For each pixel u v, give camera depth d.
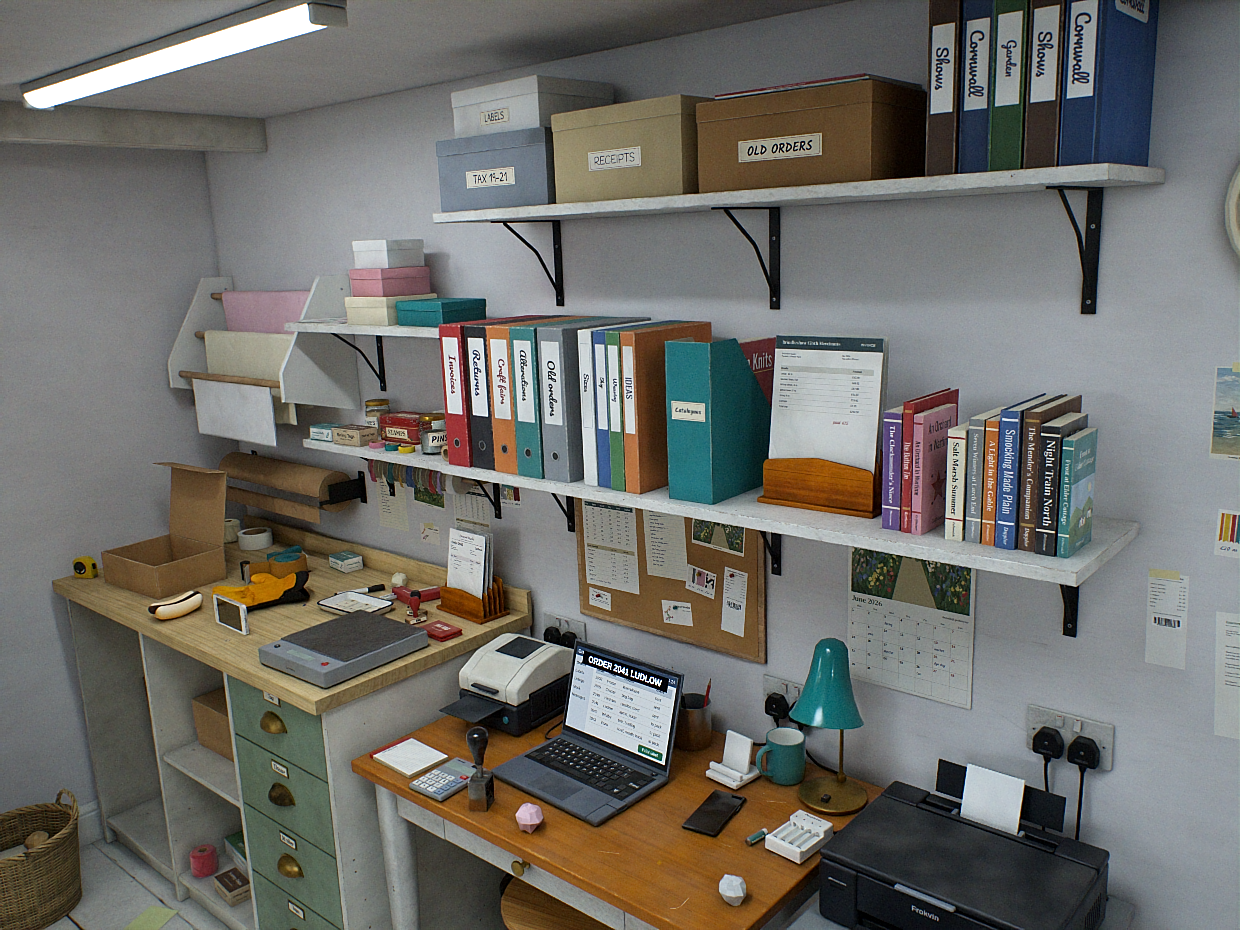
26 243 3.010
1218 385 1.576
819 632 2.142
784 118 1.668
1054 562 1.500
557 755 2.233
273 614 2.756
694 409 1.881
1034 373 1.755
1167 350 1.614
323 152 2.957
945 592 1.934
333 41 2.022
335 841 2.328
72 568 3.210
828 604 2.115
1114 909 1.777
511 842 1.944
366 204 2.871
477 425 2.269
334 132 2.906
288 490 3.145
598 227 2.332
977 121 1.475
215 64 2.214
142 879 3.126
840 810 1.984
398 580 2.911
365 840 2.373
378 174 2.812
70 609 3.152
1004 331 1.775
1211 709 1.669
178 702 2.932
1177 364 1.608
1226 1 1.480
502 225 2.533
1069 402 1.599
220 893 2.878
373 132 2.793
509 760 2.220
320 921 2.448
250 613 2.770
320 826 2.361
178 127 2.926
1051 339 1.726
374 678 2.329
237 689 2.509
